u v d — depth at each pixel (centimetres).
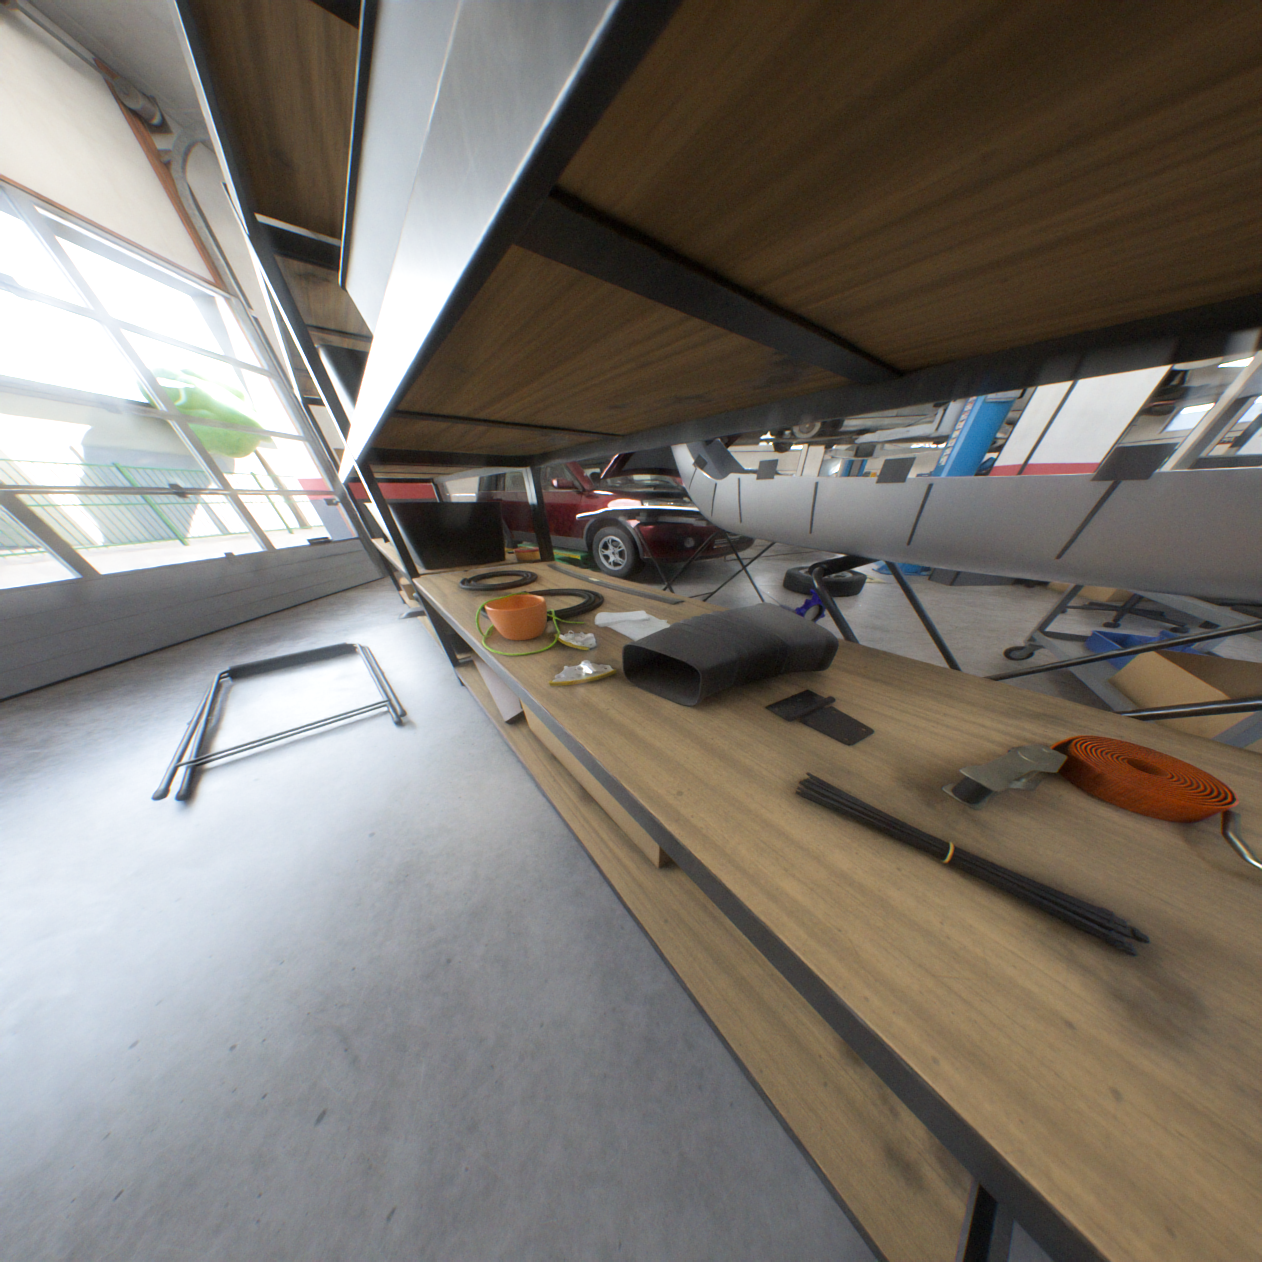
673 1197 43.2
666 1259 39.7
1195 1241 13.3
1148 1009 19.3
